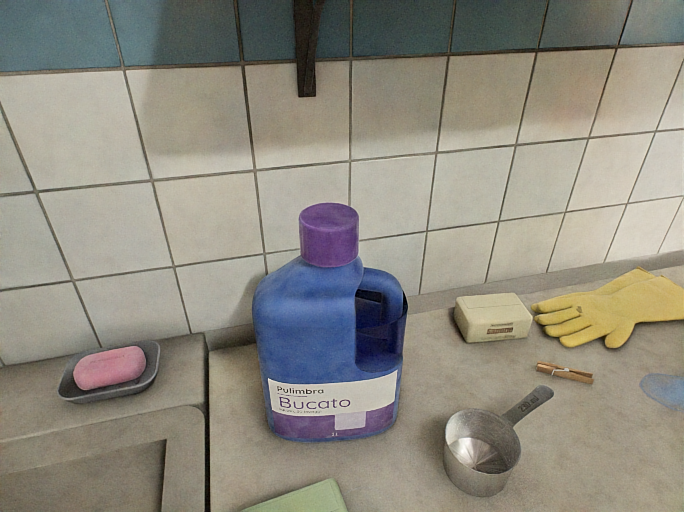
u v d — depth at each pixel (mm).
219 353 649
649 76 648
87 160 509
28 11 424
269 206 600
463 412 503
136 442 526
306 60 509
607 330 671
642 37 611
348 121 566
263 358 458
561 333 672
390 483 483
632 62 628
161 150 525
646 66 638
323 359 445
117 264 588
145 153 524
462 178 658
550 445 522
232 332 707
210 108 514
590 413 560
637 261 879
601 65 618
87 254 570
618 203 772
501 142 642
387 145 598
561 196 729
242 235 613
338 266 405
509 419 494
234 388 594
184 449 518
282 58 505
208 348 711
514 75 591
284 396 477
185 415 558
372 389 479
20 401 576
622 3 577
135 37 458
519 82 599
